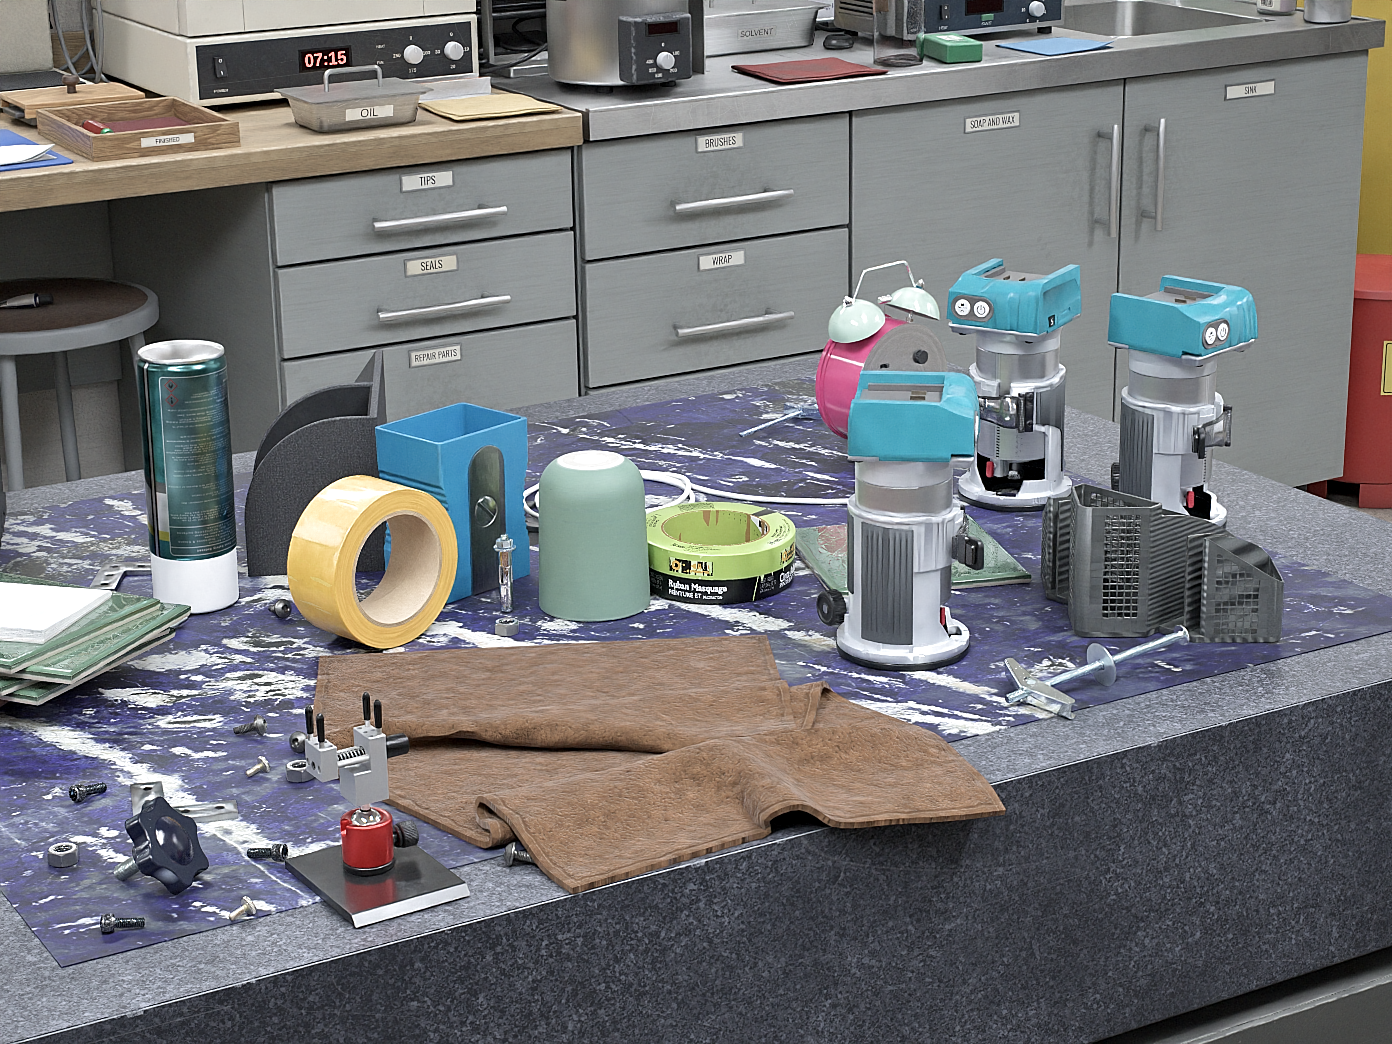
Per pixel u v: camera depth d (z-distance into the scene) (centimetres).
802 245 411.7
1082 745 169.4
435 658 184.2
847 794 161.8
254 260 375.9
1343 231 466.8
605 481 189.4
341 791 151.5
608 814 157.6
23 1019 138.0
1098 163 436.2
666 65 393.5
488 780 164.4
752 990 158.8
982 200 426.5
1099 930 171.8
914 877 162.8
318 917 148.3
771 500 217.2
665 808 159.1
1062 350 442.4
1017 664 178.0
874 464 178.9
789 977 159.9
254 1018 142.3
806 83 402.1
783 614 192.6
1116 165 432.5
